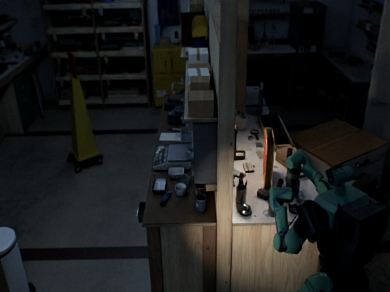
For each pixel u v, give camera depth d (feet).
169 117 11.638
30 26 20.861
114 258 11.231
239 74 11.561
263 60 19.345
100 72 20.382
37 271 10.856
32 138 18.218
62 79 20.516
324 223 5.617
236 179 8.989
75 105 14.784
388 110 12.457
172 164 9.319
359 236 5.358
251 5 20.450
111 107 21.359
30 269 10.928
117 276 10.627
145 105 21.497
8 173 15.505
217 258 8.003
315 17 20.620
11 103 17.978
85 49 20.331
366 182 6.132
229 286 8.319
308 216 5.545
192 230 7.818
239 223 7.634
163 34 21.048
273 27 20.761
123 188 14.384
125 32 20.929
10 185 14.736
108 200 13.743
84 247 11.664
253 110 13.833
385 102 12.336
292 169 7.615
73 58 14.124
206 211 7.967
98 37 21.105
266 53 19.169
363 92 19.298
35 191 14.344
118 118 20.024
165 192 8.599
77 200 13.787
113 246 11.673
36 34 21.033
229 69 6.370
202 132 6.995
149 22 20.789
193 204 8.187
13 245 8.957
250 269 8.168
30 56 19.104
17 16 20.648
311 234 5.421
